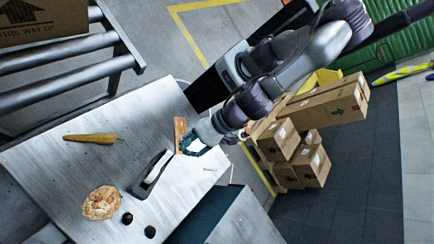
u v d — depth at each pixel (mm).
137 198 494
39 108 1009
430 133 1611
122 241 475
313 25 317
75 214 430
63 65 1123
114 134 497
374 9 3026
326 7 328
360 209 1394
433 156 1412
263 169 1992
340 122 1698
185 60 1715
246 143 1931
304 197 1826
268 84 332
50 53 471
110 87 942
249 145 1988
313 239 1403
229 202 740
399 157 1589
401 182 1387
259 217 789
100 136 476
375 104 2544
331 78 3287
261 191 1944
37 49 454
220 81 984
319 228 1453
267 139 1742
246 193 774
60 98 1078
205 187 663
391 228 1165
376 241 1152
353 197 1517
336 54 301
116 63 567
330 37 290
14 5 342
